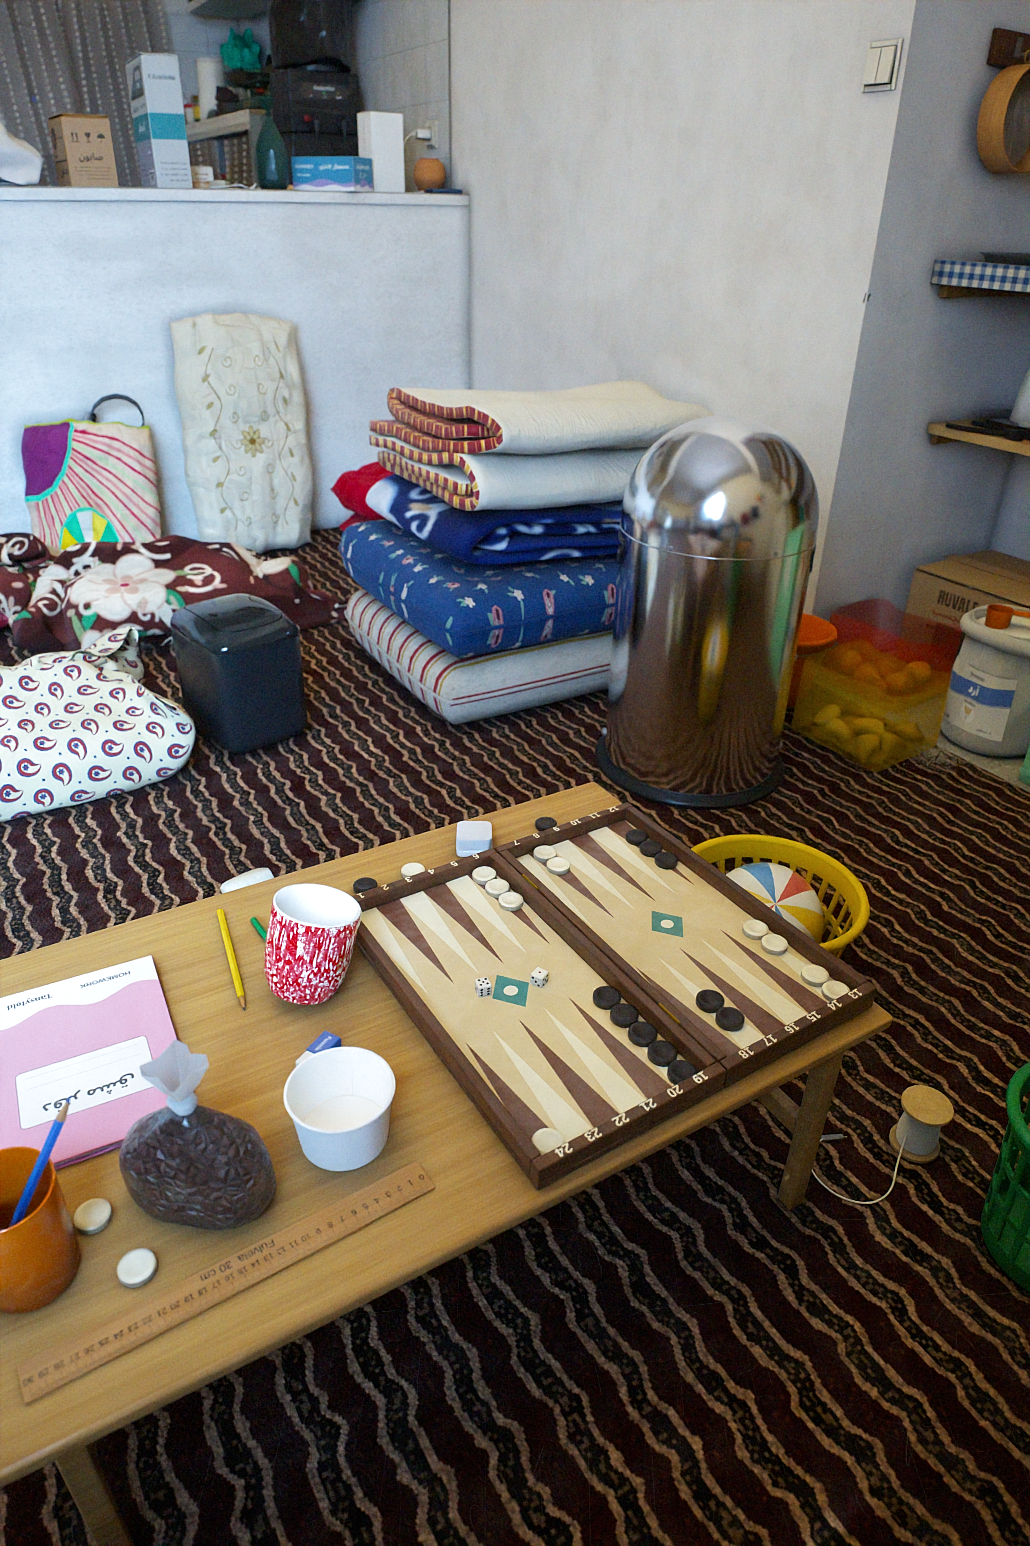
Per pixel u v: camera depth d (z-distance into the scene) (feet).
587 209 8.632
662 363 8.290
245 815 5.850
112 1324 2.181
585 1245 3.450
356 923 3.023
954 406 7.327
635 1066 2.869
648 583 5.539
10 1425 1.992
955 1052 4.284
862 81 5.998
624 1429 2.914
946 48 5.840
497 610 6.442
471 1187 2.531
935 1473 2.810
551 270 9.316
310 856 5.496
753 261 7.152
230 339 9.322
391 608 7.087
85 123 8.514
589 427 6.427
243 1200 2.336
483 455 6.316
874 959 4.820
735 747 5.870
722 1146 3.832
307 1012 3.073
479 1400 2.981
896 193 6.141
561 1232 3.493
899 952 4.868
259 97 11.976
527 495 6.349
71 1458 2.236
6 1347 2.134
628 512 5.566
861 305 6.450
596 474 6.633
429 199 10.016
